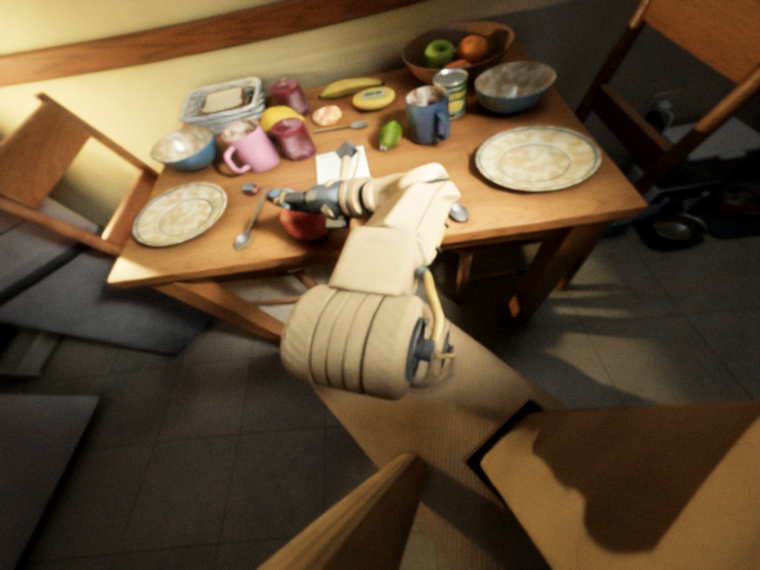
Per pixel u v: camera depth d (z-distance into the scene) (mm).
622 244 1230
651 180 637
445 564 823
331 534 143
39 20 739
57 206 822
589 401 959
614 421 210
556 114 630
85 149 1031
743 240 1160
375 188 351
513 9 759
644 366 986
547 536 163
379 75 849
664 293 1100
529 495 216
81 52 779
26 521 989
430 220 263
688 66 923
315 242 551
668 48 874
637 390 955
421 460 445
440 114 567
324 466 985
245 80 833
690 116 1075
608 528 132
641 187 658
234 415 1122
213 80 854
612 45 850
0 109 912
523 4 752
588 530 141
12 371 1285
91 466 1117
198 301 735
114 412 1211
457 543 408
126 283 591
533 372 1030
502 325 1134
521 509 212
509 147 590
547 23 790
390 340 157
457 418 483
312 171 666
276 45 788
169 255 598
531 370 1034
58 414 1083
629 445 171
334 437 1025
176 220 646
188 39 758
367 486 238
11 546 956
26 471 998
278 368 1192
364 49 807
